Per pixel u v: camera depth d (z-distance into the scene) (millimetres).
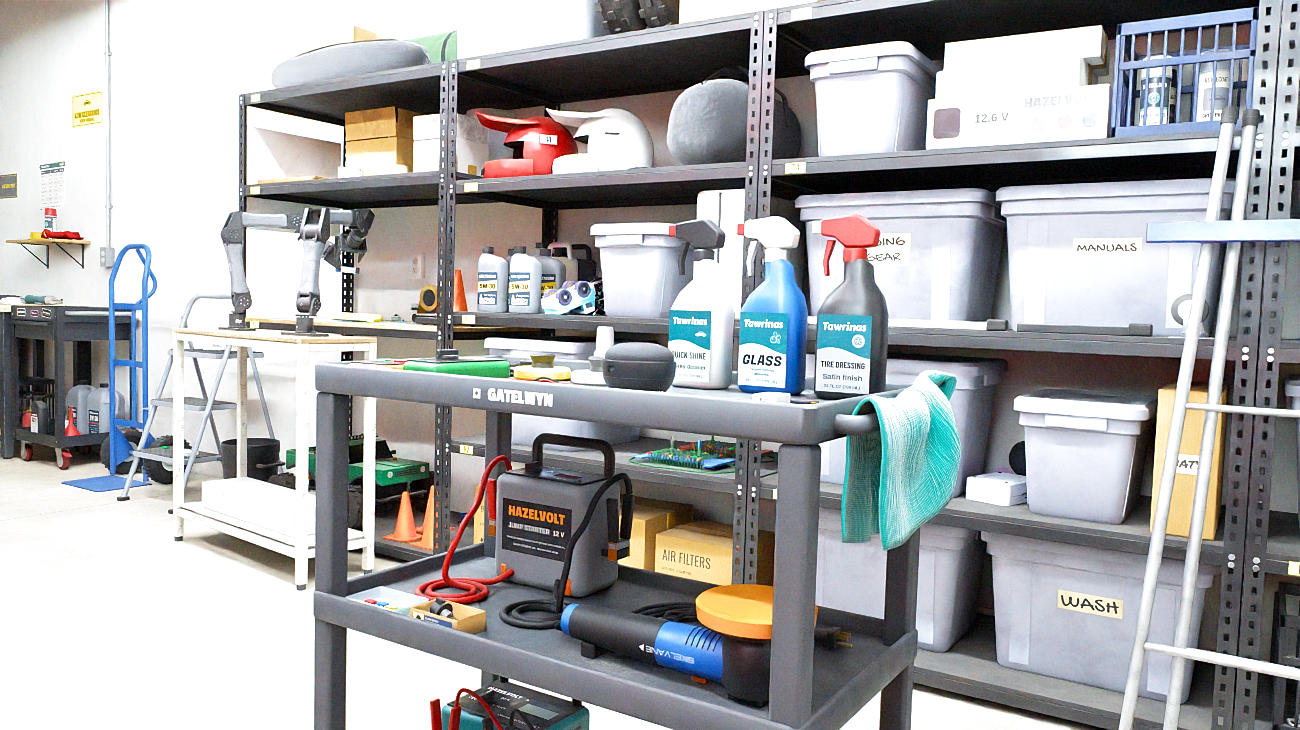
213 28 5110
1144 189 2284
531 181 3178
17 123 6327
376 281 4483
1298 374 2431
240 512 3599
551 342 3182
